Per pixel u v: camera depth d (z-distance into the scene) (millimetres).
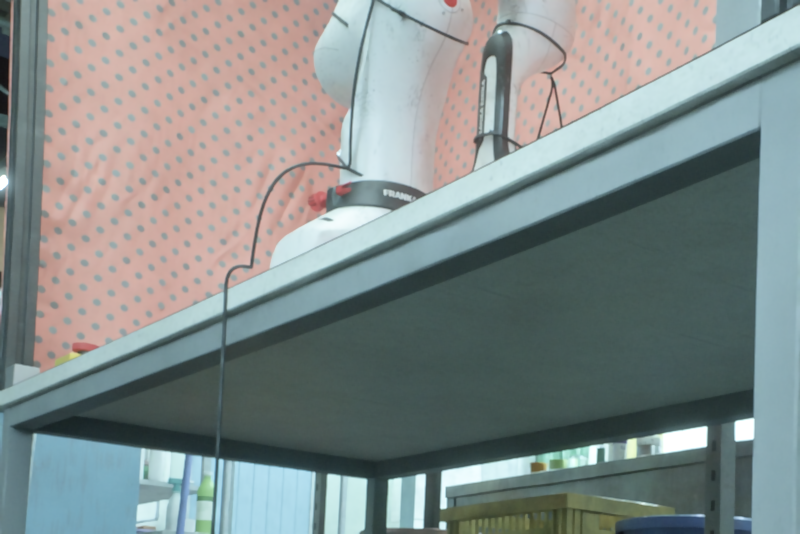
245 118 2273
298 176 2334
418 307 1269
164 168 2159
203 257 2204
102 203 2082
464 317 1301
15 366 1889
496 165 944
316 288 1181
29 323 1944
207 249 2209
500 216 951
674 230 1016
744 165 881
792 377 704
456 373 1568
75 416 1976
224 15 2265
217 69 2248
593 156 867
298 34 2358
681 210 971
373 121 1353
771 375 717
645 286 1171
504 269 1132
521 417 1853
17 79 1969
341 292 1142
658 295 1199
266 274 1246
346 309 1168
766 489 711
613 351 1426
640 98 818
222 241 2226
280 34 2333
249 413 1898
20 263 1942
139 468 4100
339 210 1331
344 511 4011
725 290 1177
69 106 2060
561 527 2220
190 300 2182
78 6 2085
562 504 2205
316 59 1461
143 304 2112
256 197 2273
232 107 2259
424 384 1641
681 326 1310
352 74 1418
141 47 2146
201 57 2229
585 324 1312
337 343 1434
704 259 1087
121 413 1940
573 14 1645
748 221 992
